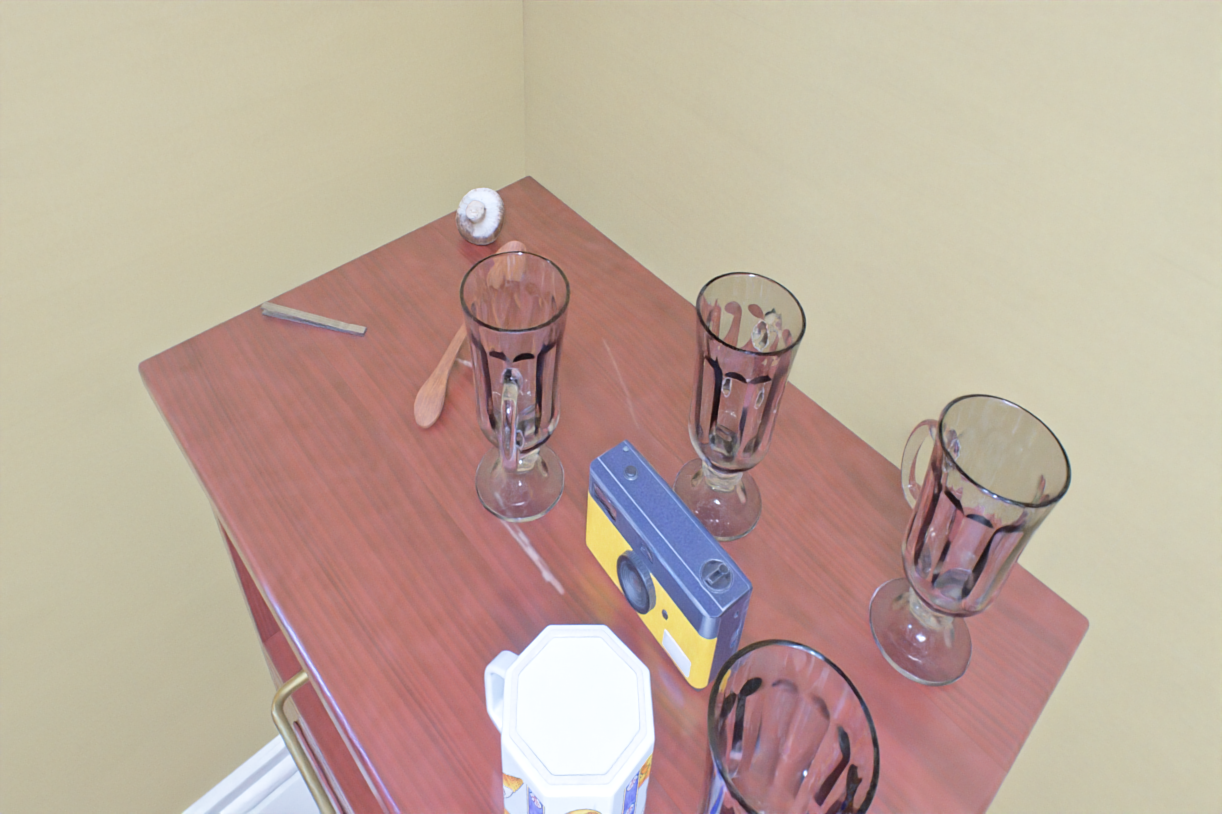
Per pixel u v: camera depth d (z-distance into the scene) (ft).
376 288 2.262
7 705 2.323
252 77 2.041
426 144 2.526
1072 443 1.670
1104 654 1.789
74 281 1.947
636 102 2.314
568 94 2.542
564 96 2.562
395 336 2.133
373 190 2.458
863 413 2.077
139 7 1.792
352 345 2.099
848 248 1.928
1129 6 1.323
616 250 2.457
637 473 1.577
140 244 2.022
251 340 2.088
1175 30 1.287
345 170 2.356
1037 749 2.033
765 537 1.772
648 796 1.389
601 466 1.591
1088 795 1.962
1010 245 1.620
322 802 1.583
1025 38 1.461
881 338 1.948
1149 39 1.318
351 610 1.589
